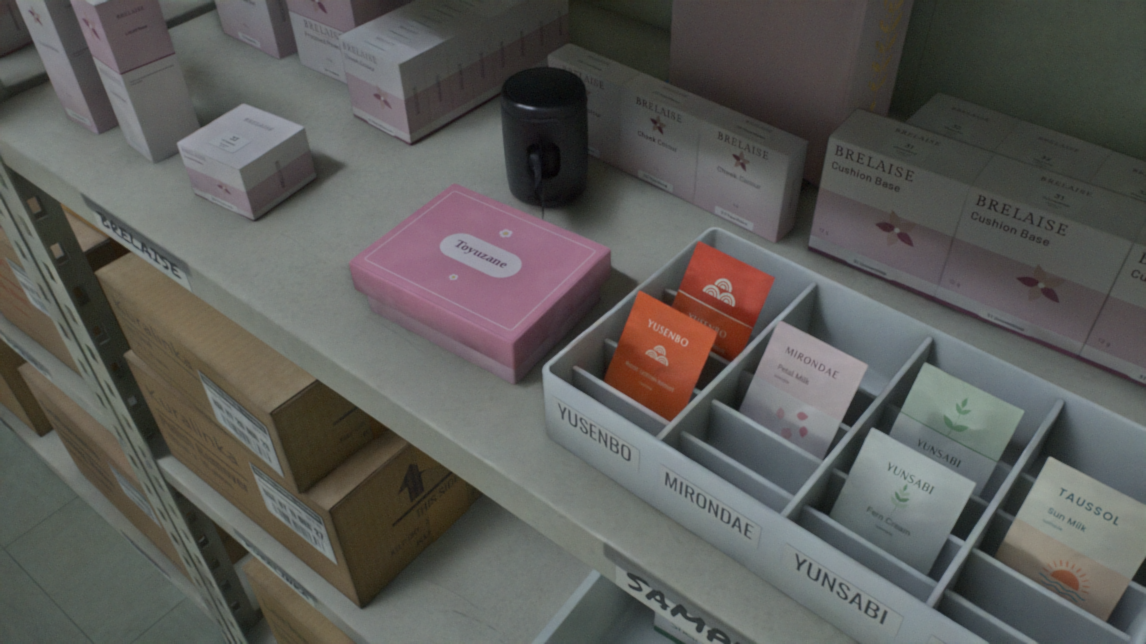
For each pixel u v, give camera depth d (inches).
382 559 34.01
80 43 26.81
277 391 28.50
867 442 16.81
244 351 29.75
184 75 30.89
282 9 30.75
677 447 18.21
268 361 29.41
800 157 22.95
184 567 52.22
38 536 60.34
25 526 60.90
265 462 31.18
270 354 29.63
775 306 21.64
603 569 18.63
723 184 24.34
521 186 24.98
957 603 15.40
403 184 26.35
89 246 37.64
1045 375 20.84
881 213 22.08
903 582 16.01
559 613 29.91
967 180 20.45
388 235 22.22
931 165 20.88
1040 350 21.39
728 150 23.61
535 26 29.49
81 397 42.18
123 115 26.89
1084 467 18.46
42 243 31.52
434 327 21.01
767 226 24.09
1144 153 25.62
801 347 18.29
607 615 32.68
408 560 35.52
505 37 28.68
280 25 30.95
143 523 53.41
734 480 17.63
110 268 32.75
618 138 26.06
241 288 23.29
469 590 34.97
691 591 17.15
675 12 27.58
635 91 24.70
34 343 44.66
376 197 25.93
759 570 17.13
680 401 18.81
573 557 35.92
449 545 36.37
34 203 39.76
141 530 55.43
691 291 20.44
